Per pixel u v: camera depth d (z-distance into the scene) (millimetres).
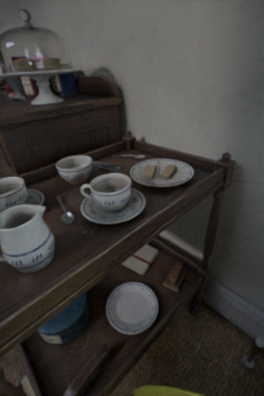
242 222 677
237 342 831
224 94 555
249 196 623
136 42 686
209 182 499
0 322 234
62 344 646
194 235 869
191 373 756
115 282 827
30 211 336
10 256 302
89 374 543
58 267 339
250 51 476
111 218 422
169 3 561
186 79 614
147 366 782
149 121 788
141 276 844
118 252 341
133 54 714
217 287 879
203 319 913
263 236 644
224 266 818
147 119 791
